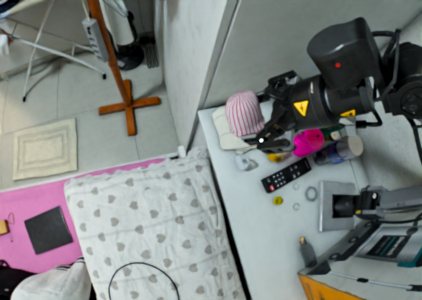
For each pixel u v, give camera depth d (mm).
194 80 586
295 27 355
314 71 564
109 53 878
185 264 427
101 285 385
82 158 1306
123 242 418
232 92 577
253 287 494
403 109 163
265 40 381
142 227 441
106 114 1427
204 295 408
